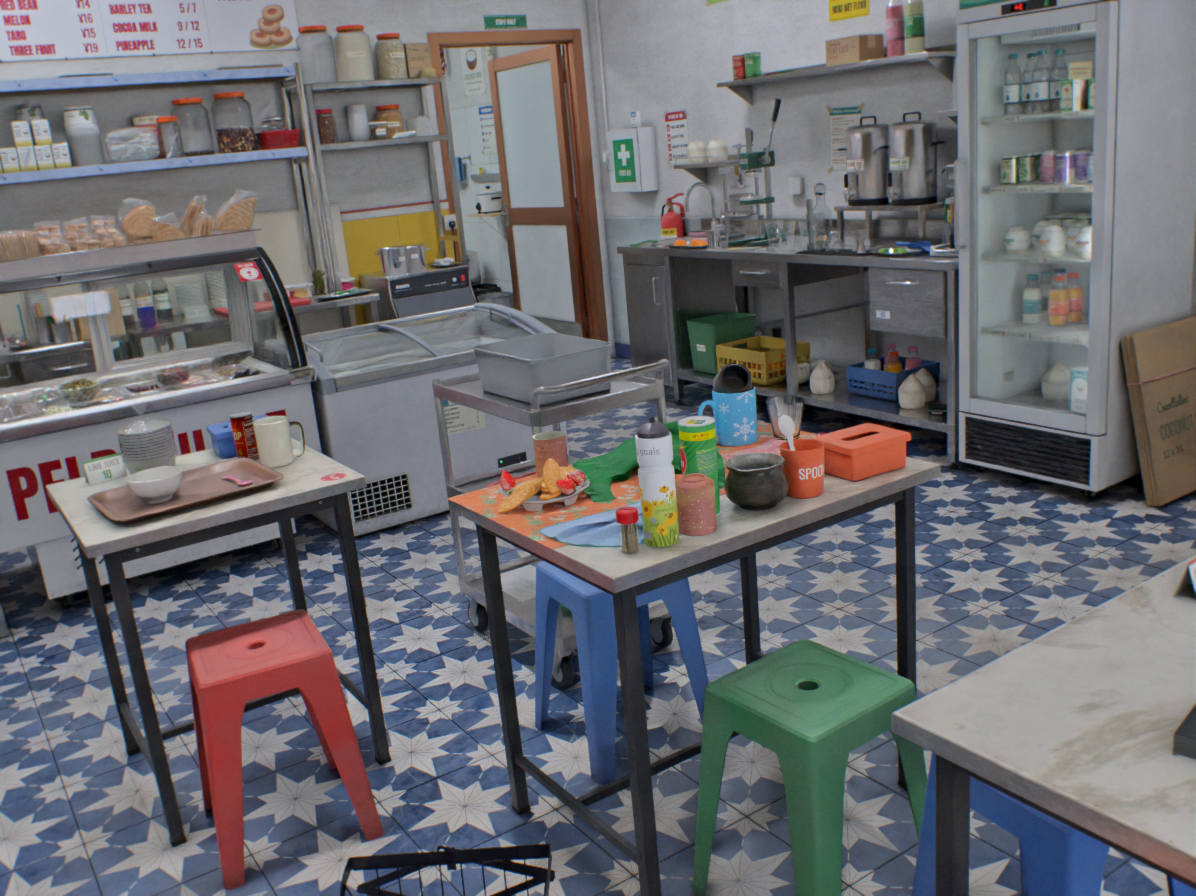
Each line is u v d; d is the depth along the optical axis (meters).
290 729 2.855
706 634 3.182
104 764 2.760
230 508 2.303
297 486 2.419
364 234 6.306
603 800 2.419
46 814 2.555
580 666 2.482
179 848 2.380
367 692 2.592
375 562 4.010
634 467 2.321
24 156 5.015
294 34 5.879
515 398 2.921
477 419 4.493
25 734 2.951
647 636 2.825
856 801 2.328
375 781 2.577
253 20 5.747
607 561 1.815
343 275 6.278
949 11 4.667
